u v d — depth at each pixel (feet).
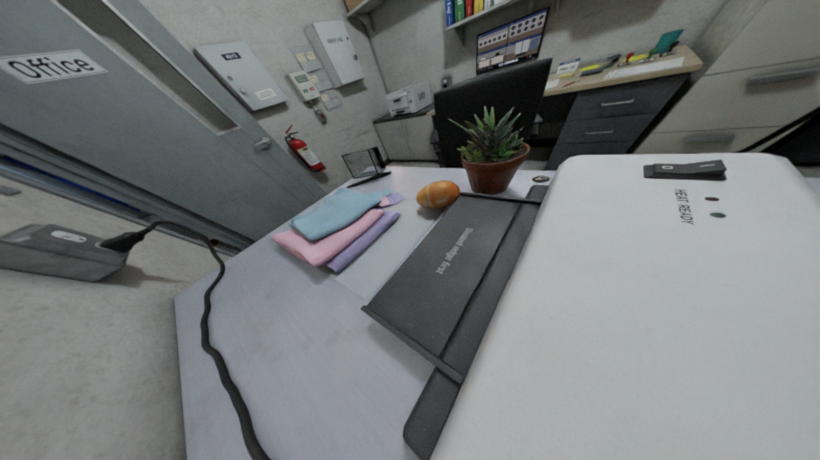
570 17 3.937
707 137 3.230
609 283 0.305
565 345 0.263
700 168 0.408
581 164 0.560
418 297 0.547
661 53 3.339
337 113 6.295
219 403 0.555
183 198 3.775
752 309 0.240
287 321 0.711
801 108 2.621
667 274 0.293
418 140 7.131
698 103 3.012
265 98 4.519
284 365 0.588
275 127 5.112
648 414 0.202
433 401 0.370
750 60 2.514
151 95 3.099
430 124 6.279
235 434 0.487
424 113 6.042
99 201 13.435
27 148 2.546
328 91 5.812
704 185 0.394
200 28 3.616
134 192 3.374
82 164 2.905
